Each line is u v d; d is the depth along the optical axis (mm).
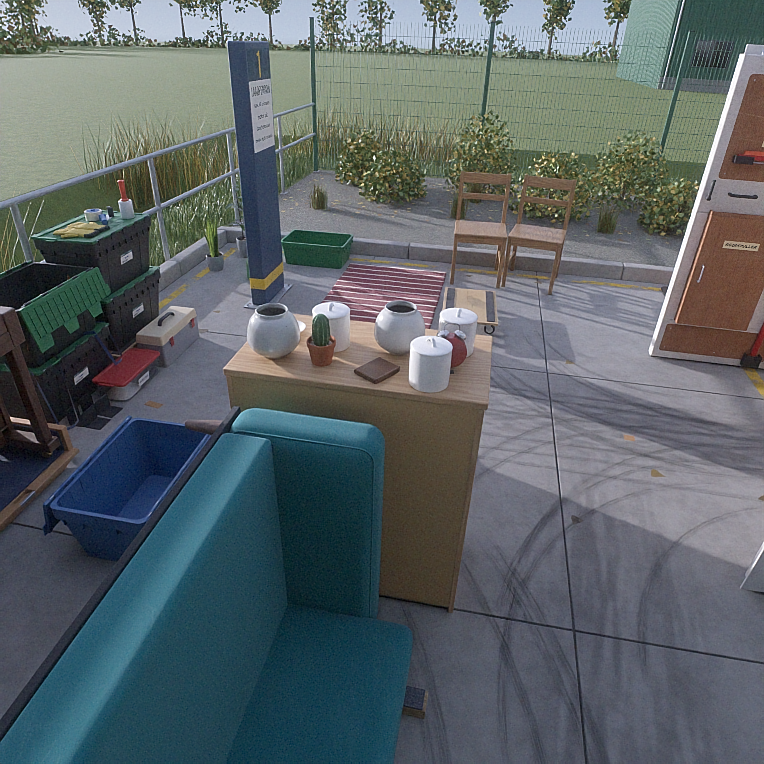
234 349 3743
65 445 2674
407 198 6918
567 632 2012
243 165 3777
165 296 4458
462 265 5244
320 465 1513
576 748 1673
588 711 1770
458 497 1768
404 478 1772
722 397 3397
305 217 6473
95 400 3188
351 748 1477
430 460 1712
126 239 3293
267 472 1491
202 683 1233
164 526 1220
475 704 1783
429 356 1535
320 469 1520
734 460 2878
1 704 1729
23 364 2368
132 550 1166
